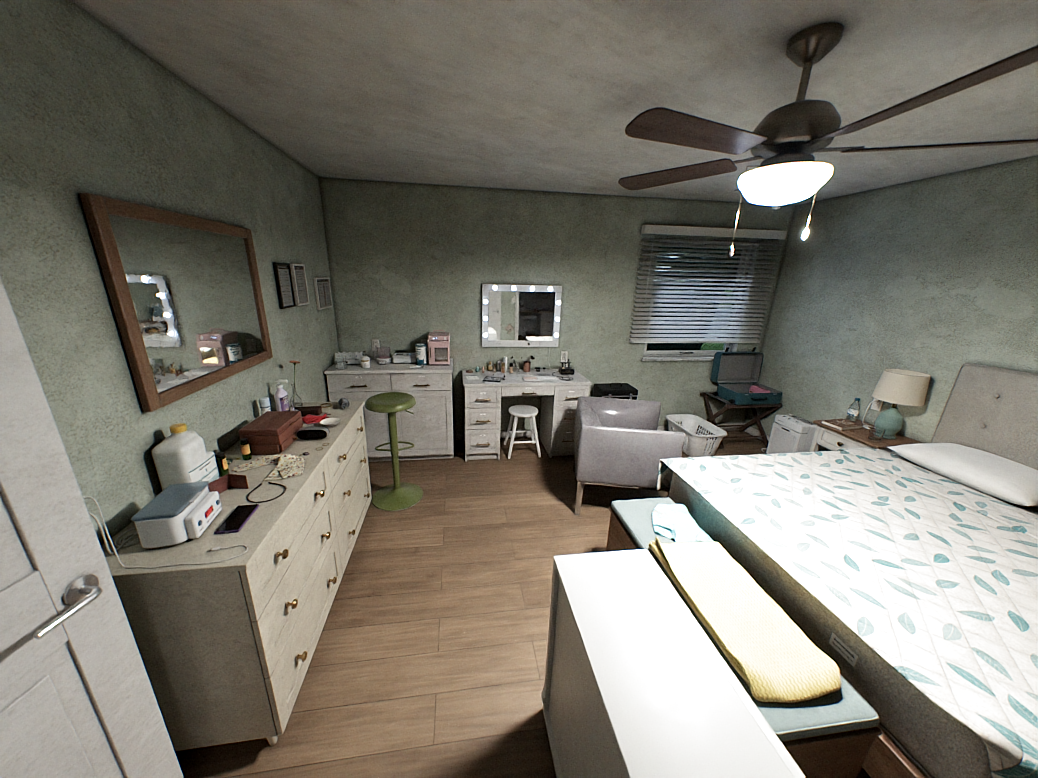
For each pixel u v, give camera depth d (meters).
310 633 1.604
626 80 1.451
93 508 1.140
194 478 1.386
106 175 1.204
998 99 1.548
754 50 1.248
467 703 1.533
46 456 0.811
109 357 1.200
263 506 1.366
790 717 1.112
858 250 3.140
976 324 2.445
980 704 1.017
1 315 0.734
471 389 3.277
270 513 1.328
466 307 3.558
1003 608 1.330
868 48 1.228
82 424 1.111
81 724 0.909
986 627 1.254
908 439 2.776
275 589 1.297
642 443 2.504
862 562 1.526
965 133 1.893
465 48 1.274
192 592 1.112
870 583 1.420
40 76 1.022
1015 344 2.280
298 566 1.495
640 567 1.254
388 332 3.527
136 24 1.208
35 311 0.995
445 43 1.250
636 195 3.424
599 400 3.110
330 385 3.134
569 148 2.225
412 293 3.452
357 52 1.316
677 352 4.110
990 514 1.859
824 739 1.105
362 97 1.651
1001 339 2.336
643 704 0.852
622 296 3.741
